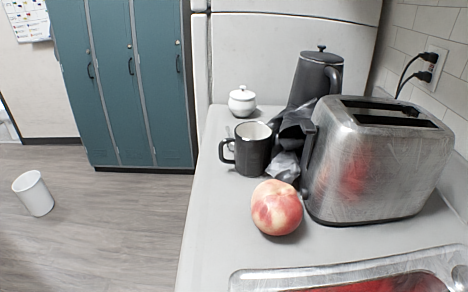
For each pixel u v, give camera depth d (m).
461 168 0.413
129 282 1.131
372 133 0.309
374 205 0.375
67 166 1.922
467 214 0.389
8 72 1.710
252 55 0.750
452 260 0.324
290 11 0.668
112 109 1.534
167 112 1.565
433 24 0.482
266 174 0.529
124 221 1.485
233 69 0.775
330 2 0.647
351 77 0.790
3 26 1.484
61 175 1.814
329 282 0.318
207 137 0.646
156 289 1.119
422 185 0.356
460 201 0.410
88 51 1.288
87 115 1.549
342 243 0.379
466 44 0.398
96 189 1.712
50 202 1.475
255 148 0.472
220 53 0.744
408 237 0.378
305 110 0.538
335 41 0.719
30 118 2.008
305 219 0.425
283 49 0.738
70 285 1.047
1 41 1.550
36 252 1.174
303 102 0.606
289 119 0.513
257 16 0.678
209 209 0.441
